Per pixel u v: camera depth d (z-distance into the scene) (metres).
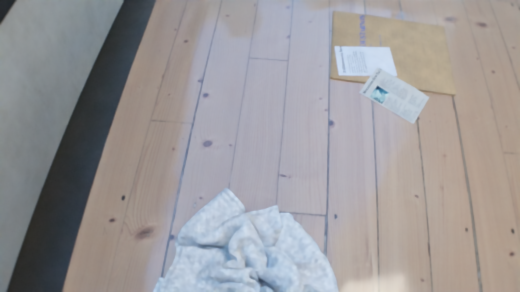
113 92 1.801
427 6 1.005
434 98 0.850
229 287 0.608
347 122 0.815
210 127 0.806
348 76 0.871
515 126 0.817
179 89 0.854
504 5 1.024
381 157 0.775
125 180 0.745
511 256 0.672
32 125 1.076
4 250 0.985
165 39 0.929
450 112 0.832
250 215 0.663
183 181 0.746
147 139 0.791
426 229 0.701
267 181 0.748
